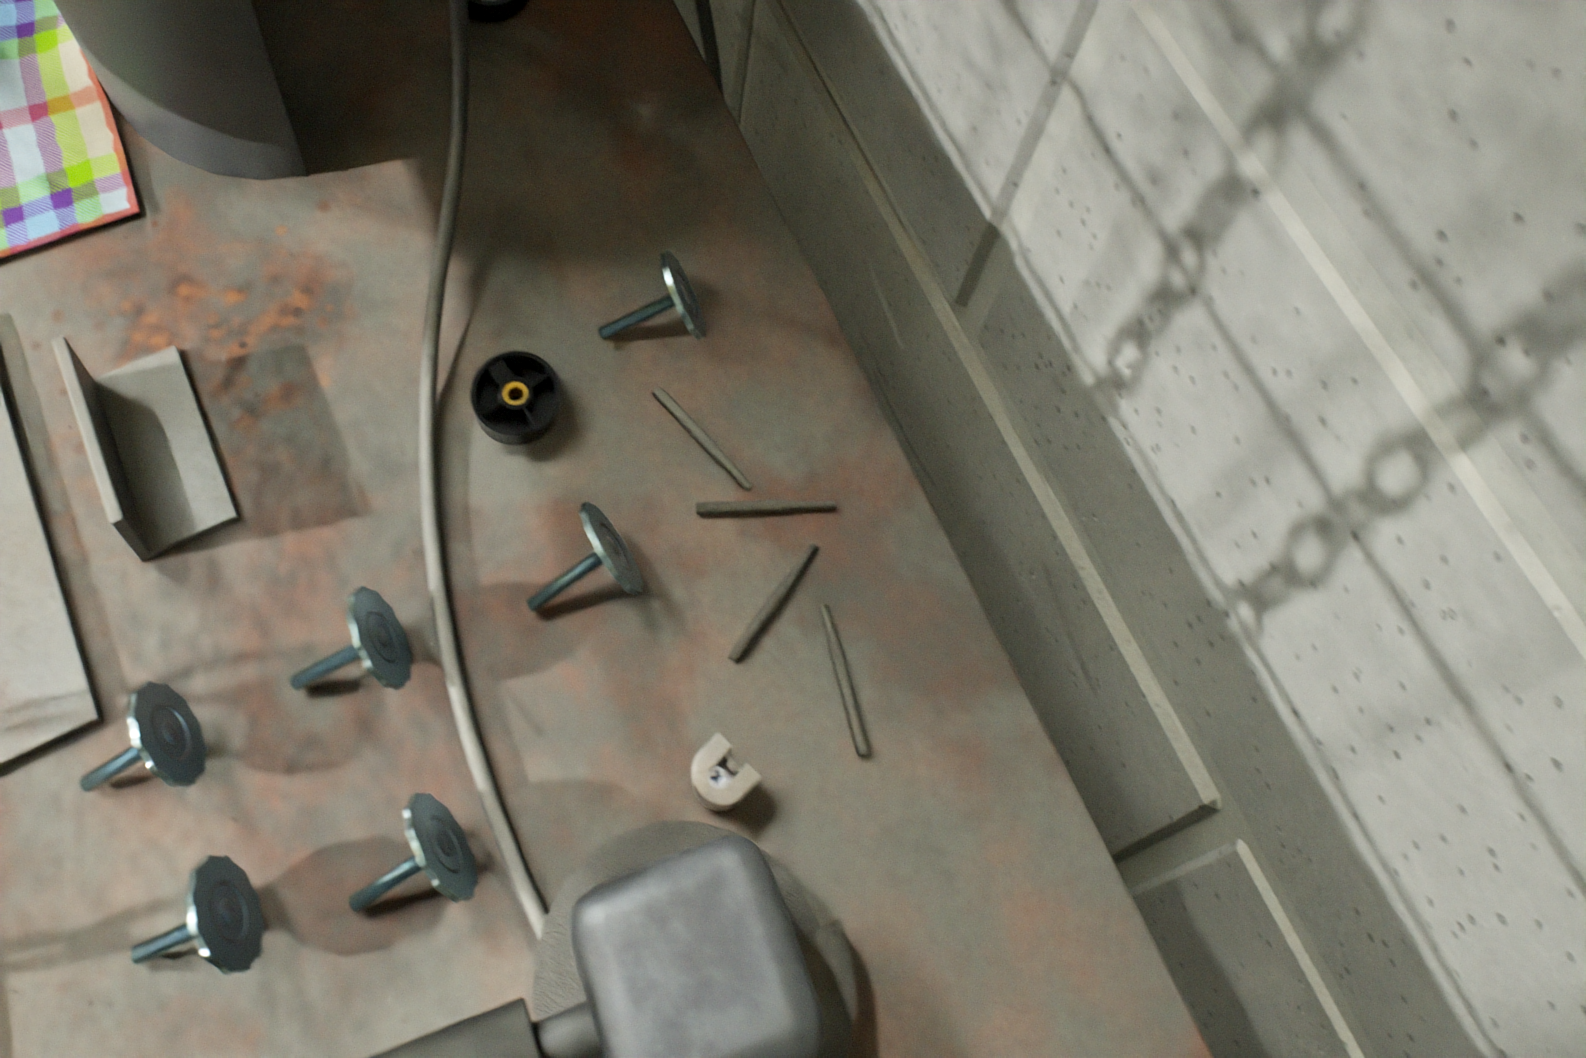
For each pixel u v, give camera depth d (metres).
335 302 0.589
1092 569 0.532
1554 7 0.269
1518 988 0.370
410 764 0.505
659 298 0.571
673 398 0.569
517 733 0.510
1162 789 0.525
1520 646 0.330
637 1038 0.391
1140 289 0.436
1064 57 0.436
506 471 0.555
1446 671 0.357
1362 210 0.334
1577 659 0.315
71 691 0.511
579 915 0.408
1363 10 0.315
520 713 0.513
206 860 0.464
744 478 0.550
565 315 0.586
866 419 0.565
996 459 0.573
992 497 0.589
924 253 0.589
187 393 0.565
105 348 0.580
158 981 0.473
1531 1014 0.368
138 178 0.617
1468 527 0.334
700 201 0.611
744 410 0.567
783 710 0.513
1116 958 0.476
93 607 0.531
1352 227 0.339
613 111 0.632
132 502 0.540
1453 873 0.380
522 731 0.510
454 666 0.514
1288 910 0.475
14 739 0.503
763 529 0.544
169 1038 0.466
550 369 0.559
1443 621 0.352
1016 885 0.486
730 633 0.526
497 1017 0.413
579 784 0.502
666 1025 0.392
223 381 0.571
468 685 0.518
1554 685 0.324
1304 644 0.413
